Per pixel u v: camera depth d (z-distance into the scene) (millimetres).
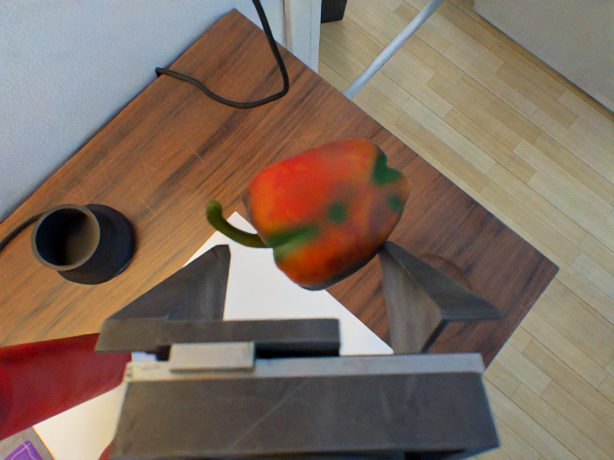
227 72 424
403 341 162
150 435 96
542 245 1292
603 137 1373
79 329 368
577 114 1389
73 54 343
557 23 1279
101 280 368
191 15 423
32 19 296
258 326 109
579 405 1195
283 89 402
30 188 409
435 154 1348
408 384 104
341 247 181
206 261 174
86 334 333
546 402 1195
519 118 1382
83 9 322
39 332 367
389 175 199
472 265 387
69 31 325
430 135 1362
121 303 373
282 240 181
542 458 1163
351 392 103
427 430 97
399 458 114
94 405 354
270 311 374
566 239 1298
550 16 1277
